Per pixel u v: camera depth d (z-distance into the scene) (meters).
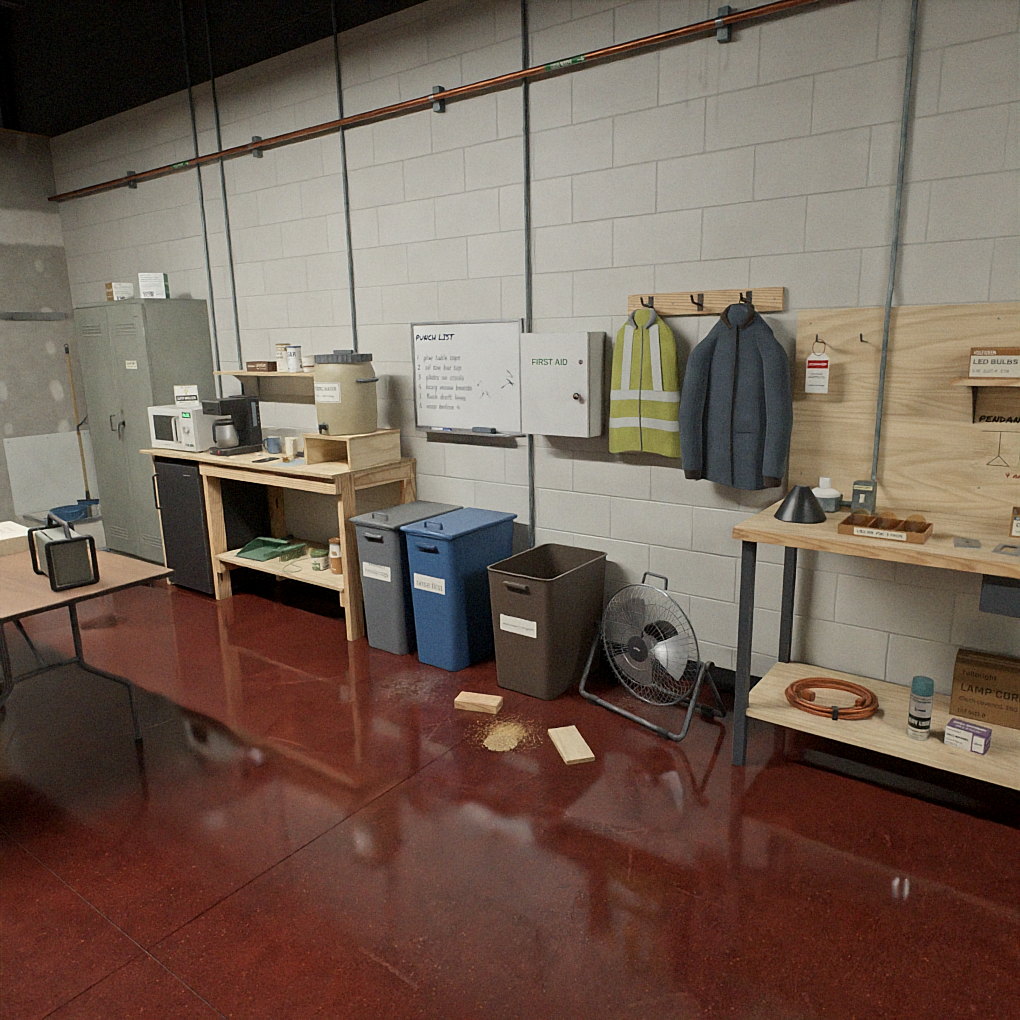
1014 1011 1.786
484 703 3.261
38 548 2.764
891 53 2.607
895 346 2.749
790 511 2.672
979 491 2.679
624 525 3.572
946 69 2.525
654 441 3.304
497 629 3.425
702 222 3.093
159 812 2.617
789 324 2.969
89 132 5.617
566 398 3.450
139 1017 1.822
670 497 3.406
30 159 5.884
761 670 3.305
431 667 3.720
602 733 3.070
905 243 2.687
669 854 2.350
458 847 2.404
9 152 5.767
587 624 3.515
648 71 3.108
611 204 3.310
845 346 2.846
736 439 3.044
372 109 3.997
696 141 3.047
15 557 3.042
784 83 2.820
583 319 3.496
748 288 3.014
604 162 3.293
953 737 2.496
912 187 2.644
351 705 3.352
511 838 2.441
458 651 3.646
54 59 5.712
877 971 1.906
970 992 1.840
